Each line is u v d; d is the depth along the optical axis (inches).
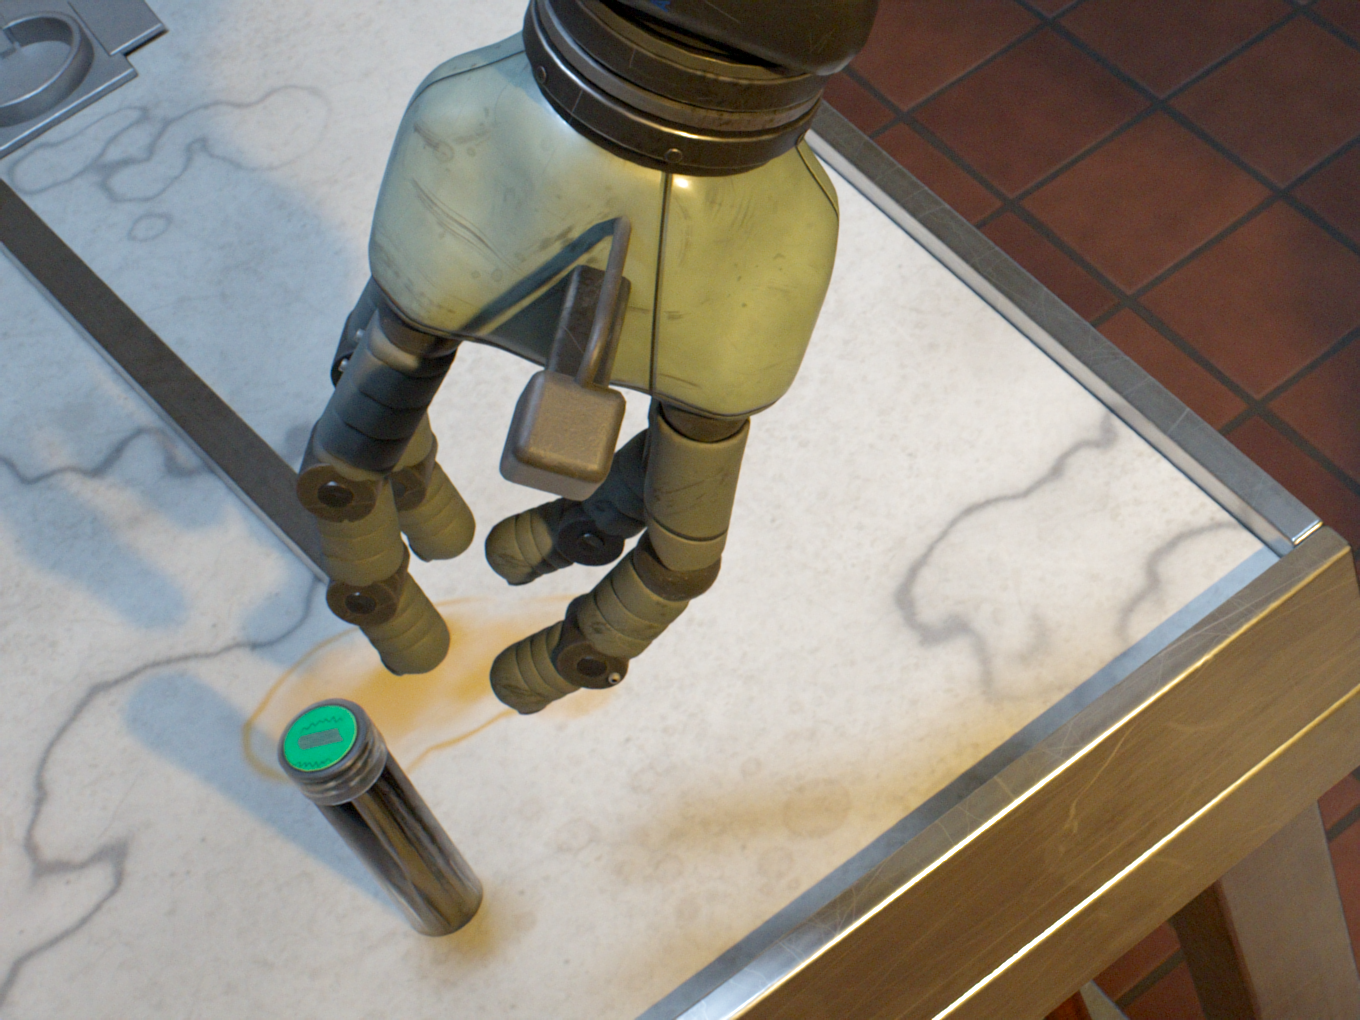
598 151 19.20
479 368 32.12
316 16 37.61
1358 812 66.55
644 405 31.27
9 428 32.67
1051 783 26.33
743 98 18.88
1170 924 65.12
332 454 20.95
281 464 30.57
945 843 25.92
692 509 21.51
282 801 28.00
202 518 31.08
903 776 27.11
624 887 26.65
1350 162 82.58
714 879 26.56
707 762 27.58
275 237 34.39
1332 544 27.76
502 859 27.09
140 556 30.80
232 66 37.11
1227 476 28.61
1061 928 27.96
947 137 86.14
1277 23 87.70
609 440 17.93
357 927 26.75
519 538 23.88
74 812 28.29
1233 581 28.21
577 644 22.58
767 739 27.67
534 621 29.24
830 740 27.55
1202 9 88.67
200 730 28.84
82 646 29.95
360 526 21.49
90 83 37.13
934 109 87.18
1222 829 29.08
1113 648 27.84
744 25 18.23
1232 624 27.24
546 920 26.50
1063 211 82.97
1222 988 34.23
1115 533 28.90
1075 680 27.63
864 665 28.16
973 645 28.13
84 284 33.33
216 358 32.96
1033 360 30.85
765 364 20.55
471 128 19.52
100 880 27.60
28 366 33.41
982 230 82.92
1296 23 87.48
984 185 84.41
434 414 31.69
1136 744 26.99
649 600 22.24
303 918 26.92
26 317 34.08
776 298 20.43
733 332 20.27
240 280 33.92
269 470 30.53
